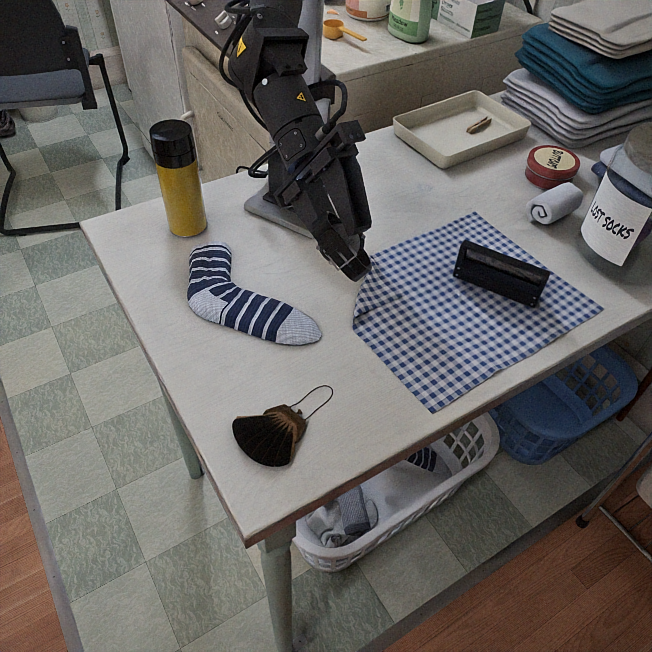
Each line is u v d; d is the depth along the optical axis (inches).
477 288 36.41
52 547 59.20
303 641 54.05
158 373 31.56
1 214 91.62
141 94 93.09
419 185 43.56
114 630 54.32
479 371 32.06
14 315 79.84
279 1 24.81
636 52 43.53
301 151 23.64
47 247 89.20
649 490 53.72
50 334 77.79
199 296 34.39
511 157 46.44
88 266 86.67
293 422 29.20
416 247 38.82
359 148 46.68
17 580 57.01
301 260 37.69
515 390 31.82
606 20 44.10
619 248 35.58
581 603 57.07
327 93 49.05
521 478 65.78
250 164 60.77
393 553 59.79
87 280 84.72
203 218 38.75
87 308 81.08
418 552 59.93
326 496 27.30
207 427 29.27
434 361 32.46
